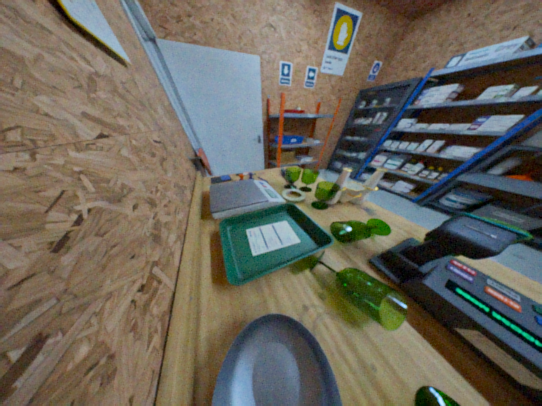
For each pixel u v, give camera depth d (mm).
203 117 1448
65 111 147
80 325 101
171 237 266
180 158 530
